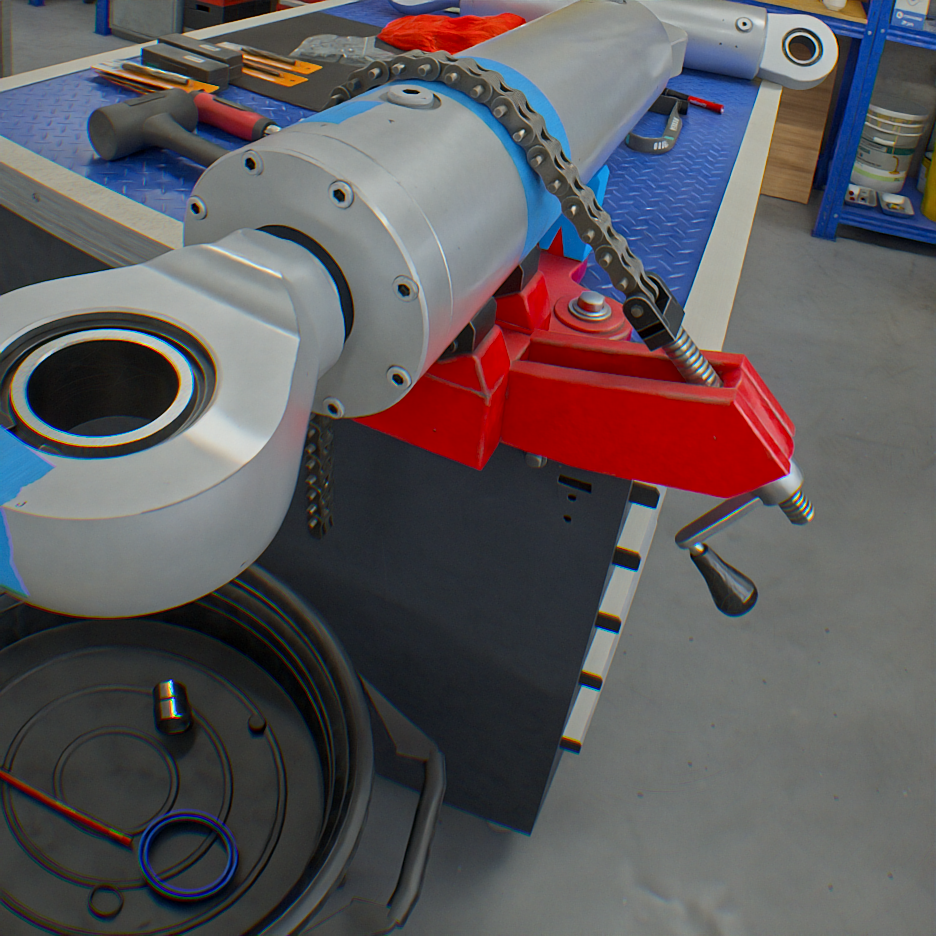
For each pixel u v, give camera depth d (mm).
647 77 825
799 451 1787
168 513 202
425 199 389
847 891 721
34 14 4076
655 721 1026
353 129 405
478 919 657
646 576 1352
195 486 213
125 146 803
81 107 930
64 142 823
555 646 658
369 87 518
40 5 4256
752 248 2901
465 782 756
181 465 220
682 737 998
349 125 410
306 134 389
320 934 285
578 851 781
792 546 1466
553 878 734
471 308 419
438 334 374
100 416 280
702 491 481
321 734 486
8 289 804
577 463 503
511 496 633
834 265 2845
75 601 187
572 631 648
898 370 2187
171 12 3813
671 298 510
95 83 1019
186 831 383
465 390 477
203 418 245
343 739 457
